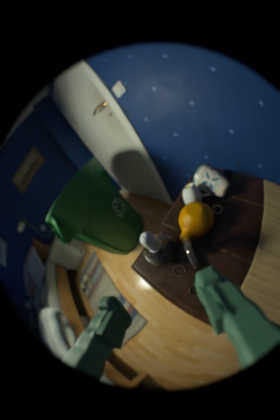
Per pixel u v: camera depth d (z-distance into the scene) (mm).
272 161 168
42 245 751
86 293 774
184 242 132
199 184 276
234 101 101
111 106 300
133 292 670
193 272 202
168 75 100
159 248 199
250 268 138
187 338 309
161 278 223
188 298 170
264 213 173
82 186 416
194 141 357
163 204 1091
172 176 670
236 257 174
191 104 202
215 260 195
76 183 381
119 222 703
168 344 306
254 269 129
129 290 691
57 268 761
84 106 299
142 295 632
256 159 225
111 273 857
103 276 858
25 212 479
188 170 538
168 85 148
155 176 764
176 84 135
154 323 458
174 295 186
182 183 671
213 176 239
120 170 1044
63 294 520
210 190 262
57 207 336
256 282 110
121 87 173
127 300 635
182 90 155
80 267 1110
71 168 960
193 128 300
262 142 152
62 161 804
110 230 656
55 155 674
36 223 675
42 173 605
